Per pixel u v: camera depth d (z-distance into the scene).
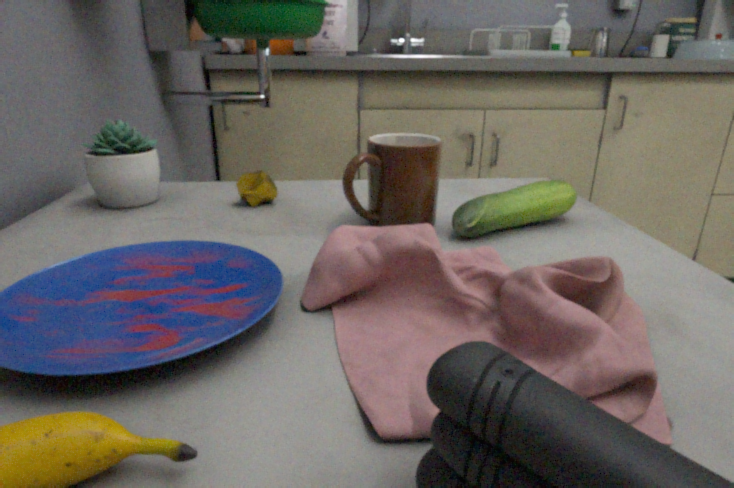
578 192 1.734
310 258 0.460
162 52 1.110
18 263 0.443
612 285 0.338
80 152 0.732
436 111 1.589
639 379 0.263
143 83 0.991
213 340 0.296
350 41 1.650
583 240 0.511
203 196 0.653
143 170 0.588
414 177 0.492
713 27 2.000
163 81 1.113
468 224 0.491
